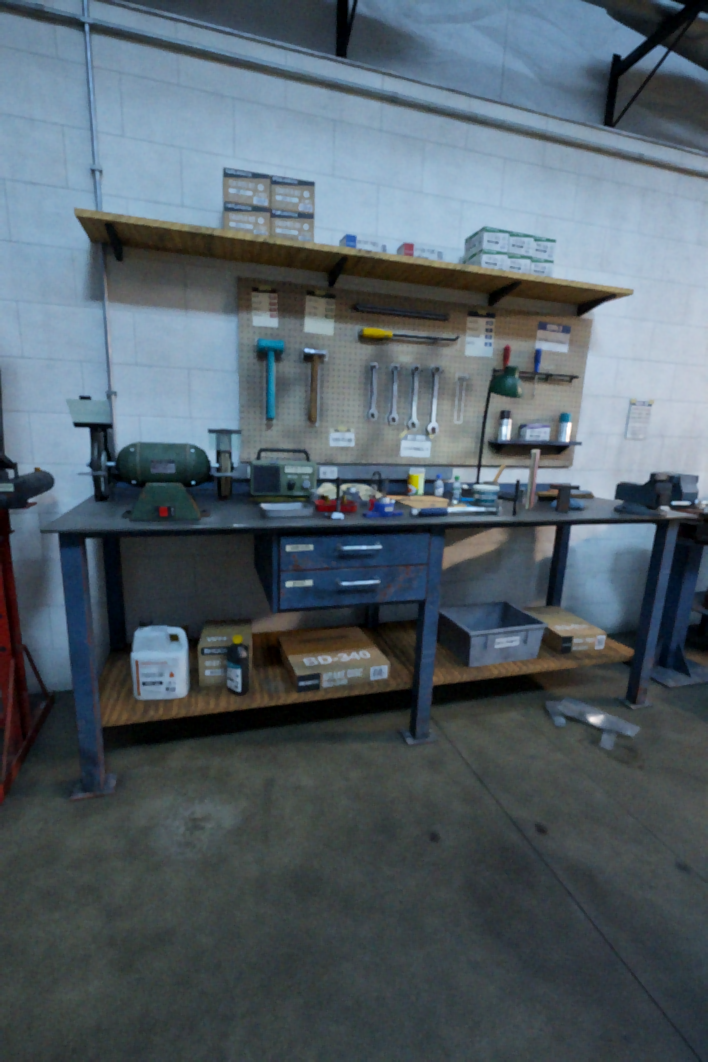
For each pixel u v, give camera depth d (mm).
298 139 1980
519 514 1876
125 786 1634
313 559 1622
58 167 1782
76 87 1747
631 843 1478
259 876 1326
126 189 1854
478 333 2358
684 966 1138
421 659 1845
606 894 1310
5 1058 931
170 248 1893
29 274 1827
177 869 1338
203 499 1963
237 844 1424
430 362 2323
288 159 1985
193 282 1986
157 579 2205
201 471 1530
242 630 1948
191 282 1984
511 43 2282
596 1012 1040
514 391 1980
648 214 2498
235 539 2265
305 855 1396
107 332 1919
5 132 1719
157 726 1961
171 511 1509
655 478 1893
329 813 1551
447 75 2233
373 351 2235
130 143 1827
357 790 1654
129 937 1157
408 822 1526
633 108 2508
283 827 1490
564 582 2870
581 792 1682
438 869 1366
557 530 2686
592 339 2566
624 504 2031
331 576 1653
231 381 2110
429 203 2180
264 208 1811
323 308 2131
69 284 1869
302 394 2187
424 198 2169
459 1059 954
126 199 1861
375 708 2143
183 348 2029
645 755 1891
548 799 1644
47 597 2092
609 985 1092
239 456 2188
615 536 2903
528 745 1926
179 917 1208
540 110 2218
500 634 2070
